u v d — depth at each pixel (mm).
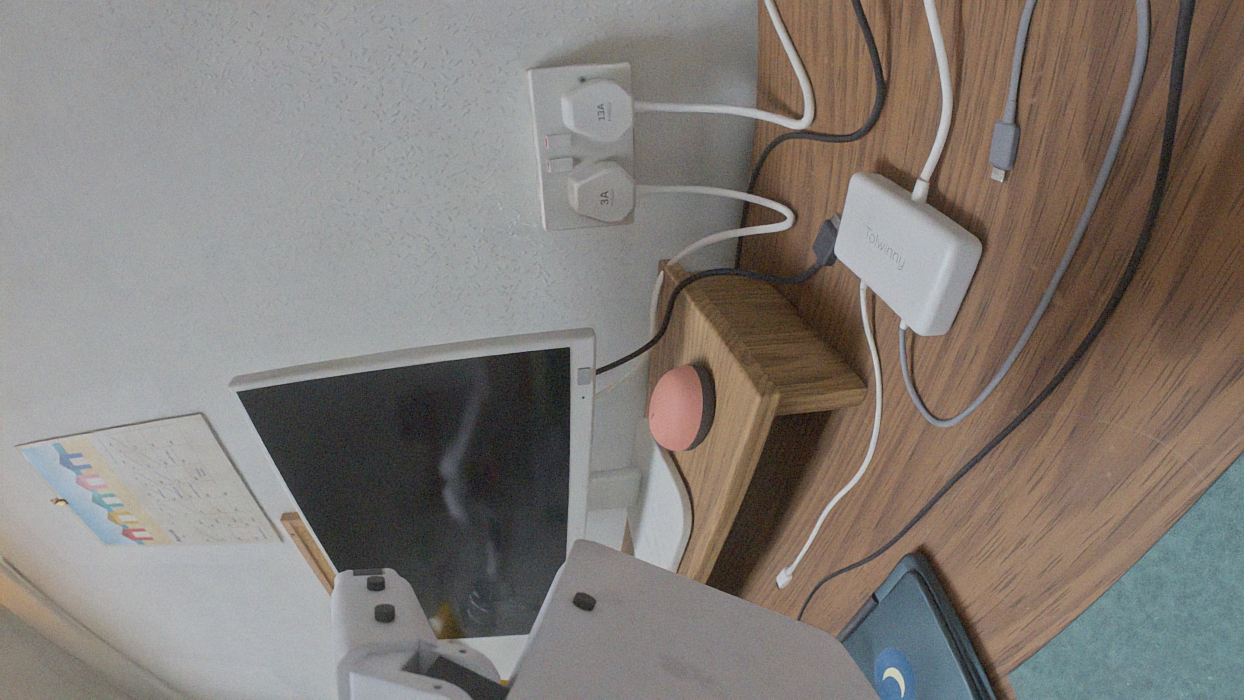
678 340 393
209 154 405
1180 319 52
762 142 327
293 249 478
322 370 377
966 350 169
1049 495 120
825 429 320
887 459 247
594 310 512
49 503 825
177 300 520
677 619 90
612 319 518
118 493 775
